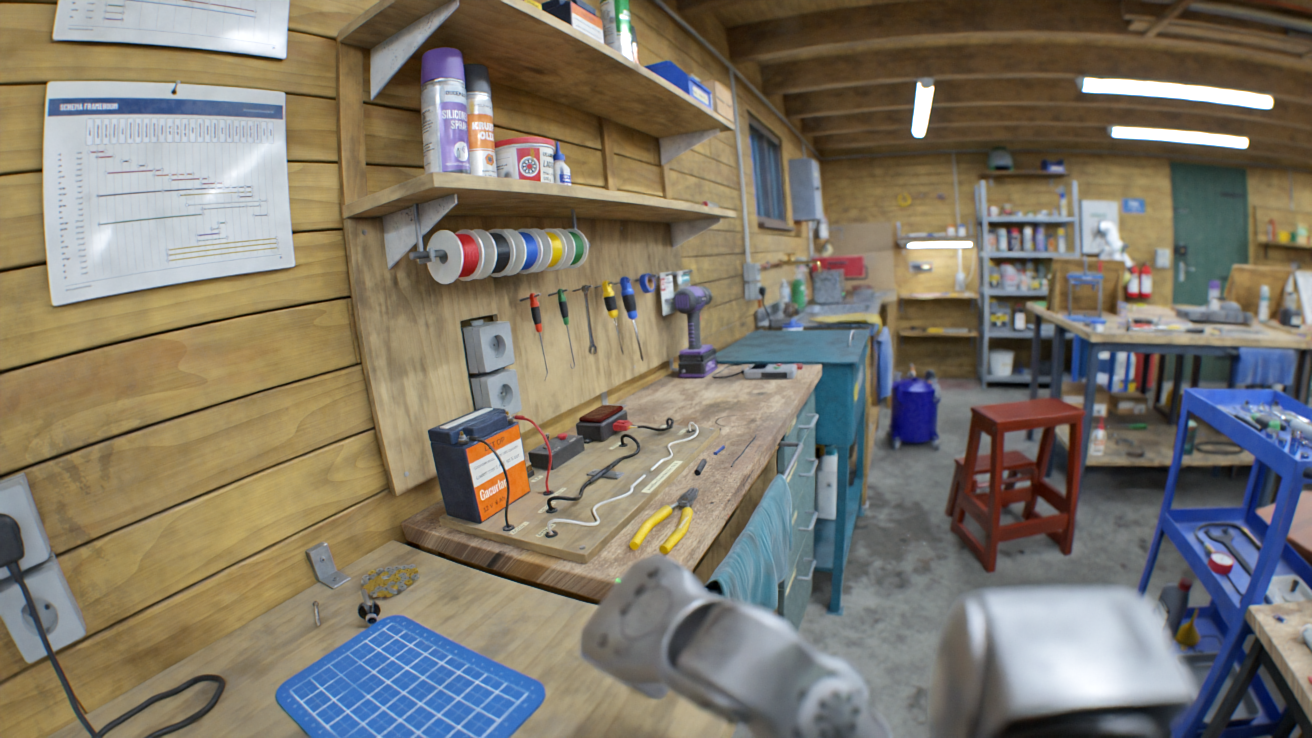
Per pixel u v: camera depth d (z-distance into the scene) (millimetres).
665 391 1335
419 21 548
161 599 379
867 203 4450
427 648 453
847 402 1492
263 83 473
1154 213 3276
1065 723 94
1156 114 2464
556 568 572
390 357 676
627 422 971
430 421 744
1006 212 3665
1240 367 1350
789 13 1923
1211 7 944
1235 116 1837
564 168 840
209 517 448
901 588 1735
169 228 394
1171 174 3104
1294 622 451
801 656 219
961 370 4425
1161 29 1205
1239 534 830
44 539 249
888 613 1612
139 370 378
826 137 4149
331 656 427
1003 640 123
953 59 2165
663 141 1453
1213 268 3089
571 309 1075
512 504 714
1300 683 347
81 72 266
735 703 208
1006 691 106
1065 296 2258
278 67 486
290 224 535
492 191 611
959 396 3912
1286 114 1598
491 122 692
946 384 4292
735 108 2113
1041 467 1891
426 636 471
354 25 525
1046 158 3634
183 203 405
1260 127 2034
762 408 1116
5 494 213
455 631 485
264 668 395
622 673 272
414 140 711
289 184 533
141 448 379
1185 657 836
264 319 520
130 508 361
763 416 1061
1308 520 781
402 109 689
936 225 4244
